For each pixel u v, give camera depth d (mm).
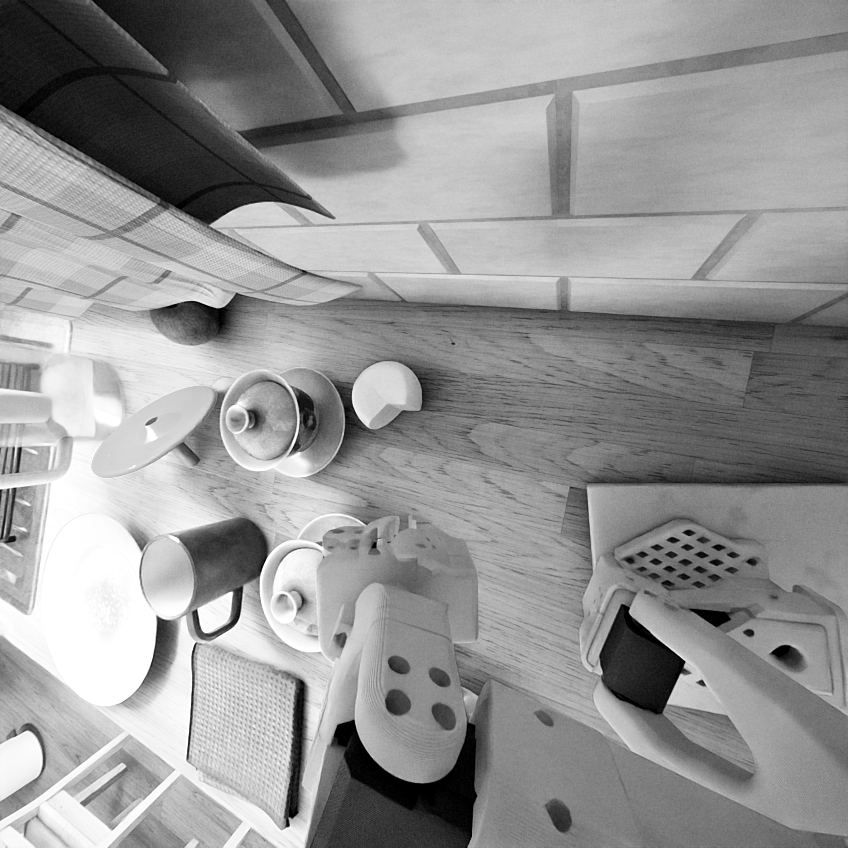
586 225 185
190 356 498
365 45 111
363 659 95
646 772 82
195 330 434
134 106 110
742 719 133
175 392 491
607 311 301
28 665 2240
